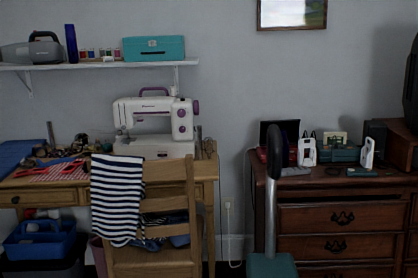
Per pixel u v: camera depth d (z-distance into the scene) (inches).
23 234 77.53
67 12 74.36
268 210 44.56
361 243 68.15
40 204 63.66
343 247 67.64
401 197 65.98
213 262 67.97
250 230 88.79
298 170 65.36
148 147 67.95
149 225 63.19
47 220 76.69
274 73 78.12
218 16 74.77
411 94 65.00
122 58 73.32
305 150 68.96
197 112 68.46
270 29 74.28
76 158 72.54
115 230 54.06
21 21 74.79
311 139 68.29
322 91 79.28
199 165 66.97
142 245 64.44
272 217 44.73
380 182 63.65
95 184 52.21
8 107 79.82
